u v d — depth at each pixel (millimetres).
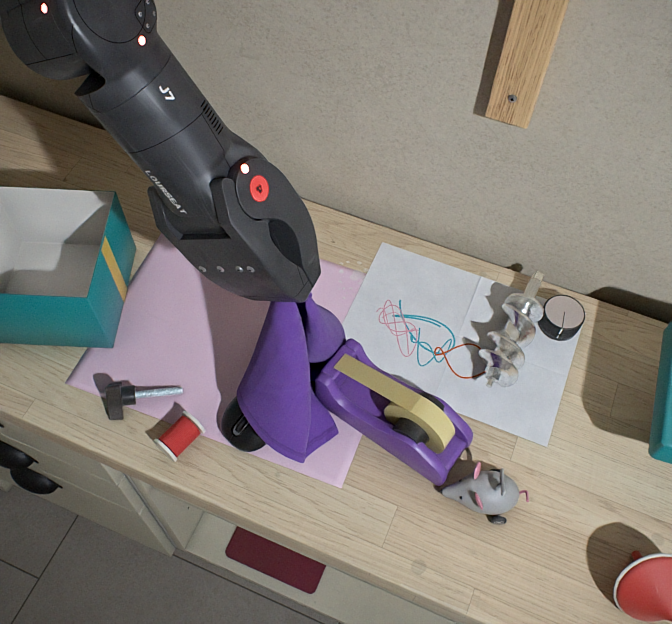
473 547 664
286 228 538
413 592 646
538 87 618
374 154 788
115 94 443
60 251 821
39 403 729
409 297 801
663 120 614
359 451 709
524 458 709
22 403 729
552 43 580
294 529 669
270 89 771
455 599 641
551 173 710
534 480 698
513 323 749
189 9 727
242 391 676
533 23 573
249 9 696
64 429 716
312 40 696
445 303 798
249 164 499
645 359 768
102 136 918
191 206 502
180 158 477
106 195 751
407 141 753
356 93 728
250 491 687
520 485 695
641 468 706
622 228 730
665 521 680
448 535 669
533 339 777
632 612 617
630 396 745
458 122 705
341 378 708
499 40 616
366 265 823
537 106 654
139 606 1476
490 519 678
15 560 1518
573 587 648
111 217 735
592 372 759
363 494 688
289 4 673
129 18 426
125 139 469
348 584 1346
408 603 1331
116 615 1467
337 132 783
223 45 748
